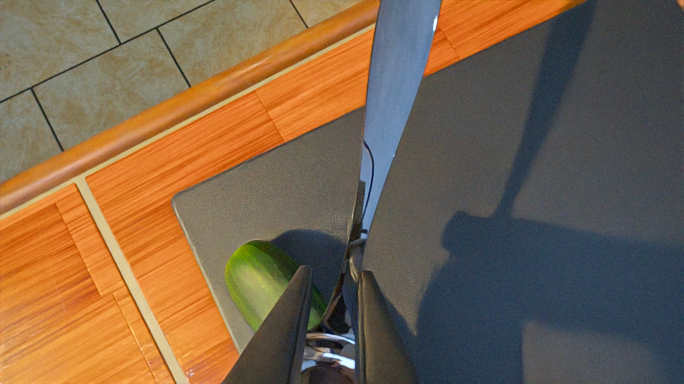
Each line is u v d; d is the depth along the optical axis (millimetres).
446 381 256
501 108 290
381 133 164
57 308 258
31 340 254
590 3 307
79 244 265
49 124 1200
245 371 121
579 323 266
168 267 265
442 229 273
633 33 304
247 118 285
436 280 267
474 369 258
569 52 299
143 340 257
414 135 283
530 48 299
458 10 306
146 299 261
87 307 259
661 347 265
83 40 1248
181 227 266
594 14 306
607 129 290
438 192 277
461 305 265
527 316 265
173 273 264
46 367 252
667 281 273
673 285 273
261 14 1288
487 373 258
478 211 276
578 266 272
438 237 272
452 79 292
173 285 263
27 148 1184
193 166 277
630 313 268
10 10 1255
